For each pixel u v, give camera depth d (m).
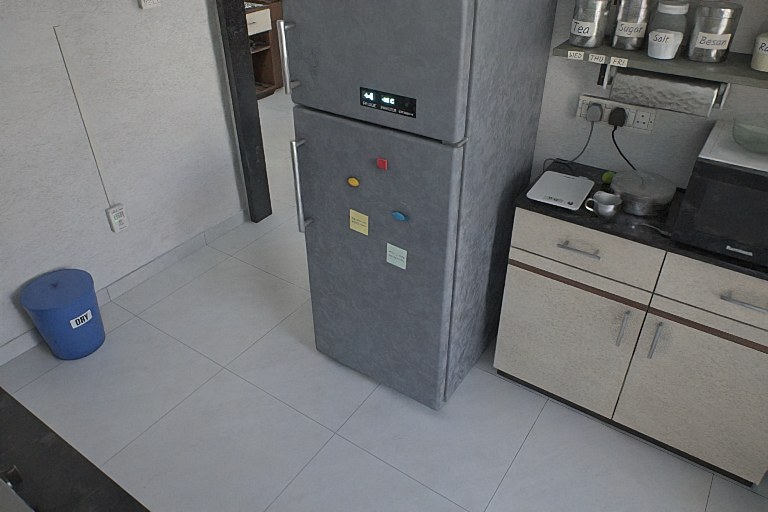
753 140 1.583
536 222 1.850
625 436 2.108
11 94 2.134
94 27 2.312
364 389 2.303
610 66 1.786
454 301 1.902
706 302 1.652
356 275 2.022
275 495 1.915
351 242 1.954
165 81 2.661
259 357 2.455
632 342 1.857
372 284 1.995
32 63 2.161
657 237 1.654
